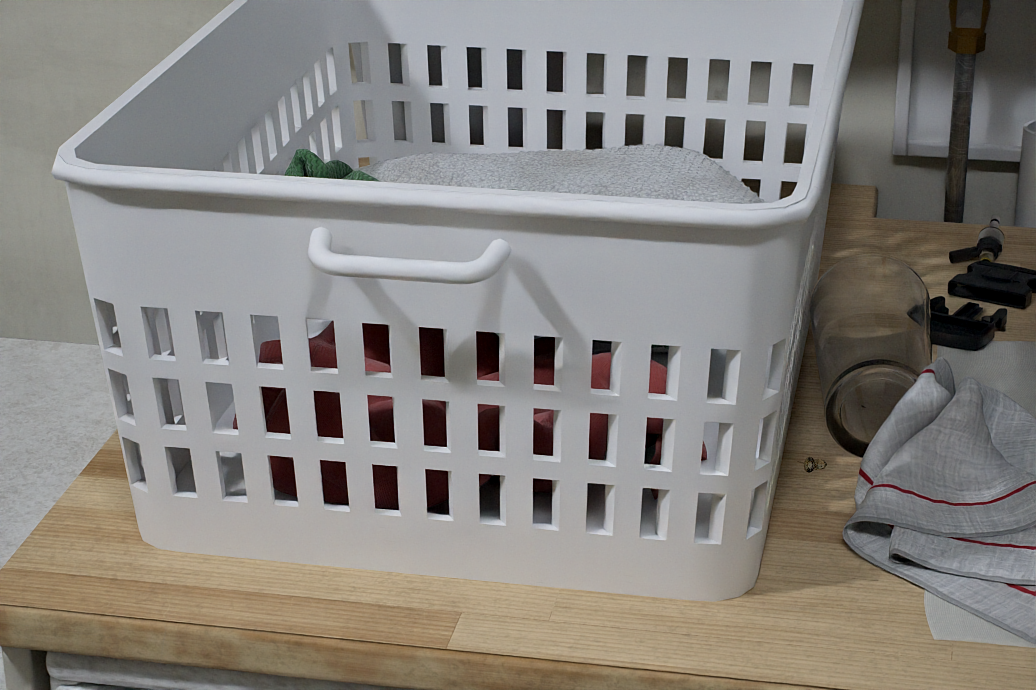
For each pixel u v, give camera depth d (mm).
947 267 1752
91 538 1360
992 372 1570
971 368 1577
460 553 1304
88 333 2145
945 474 1397
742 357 1207
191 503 1325
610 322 1211
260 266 1238
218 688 1290
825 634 1252
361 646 1250
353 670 1256
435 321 1233
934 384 1415
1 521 1692
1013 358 1592
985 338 1604
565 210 1178
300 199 1206
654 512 1369
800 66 1900
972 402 1410
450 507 1295
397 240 1213
